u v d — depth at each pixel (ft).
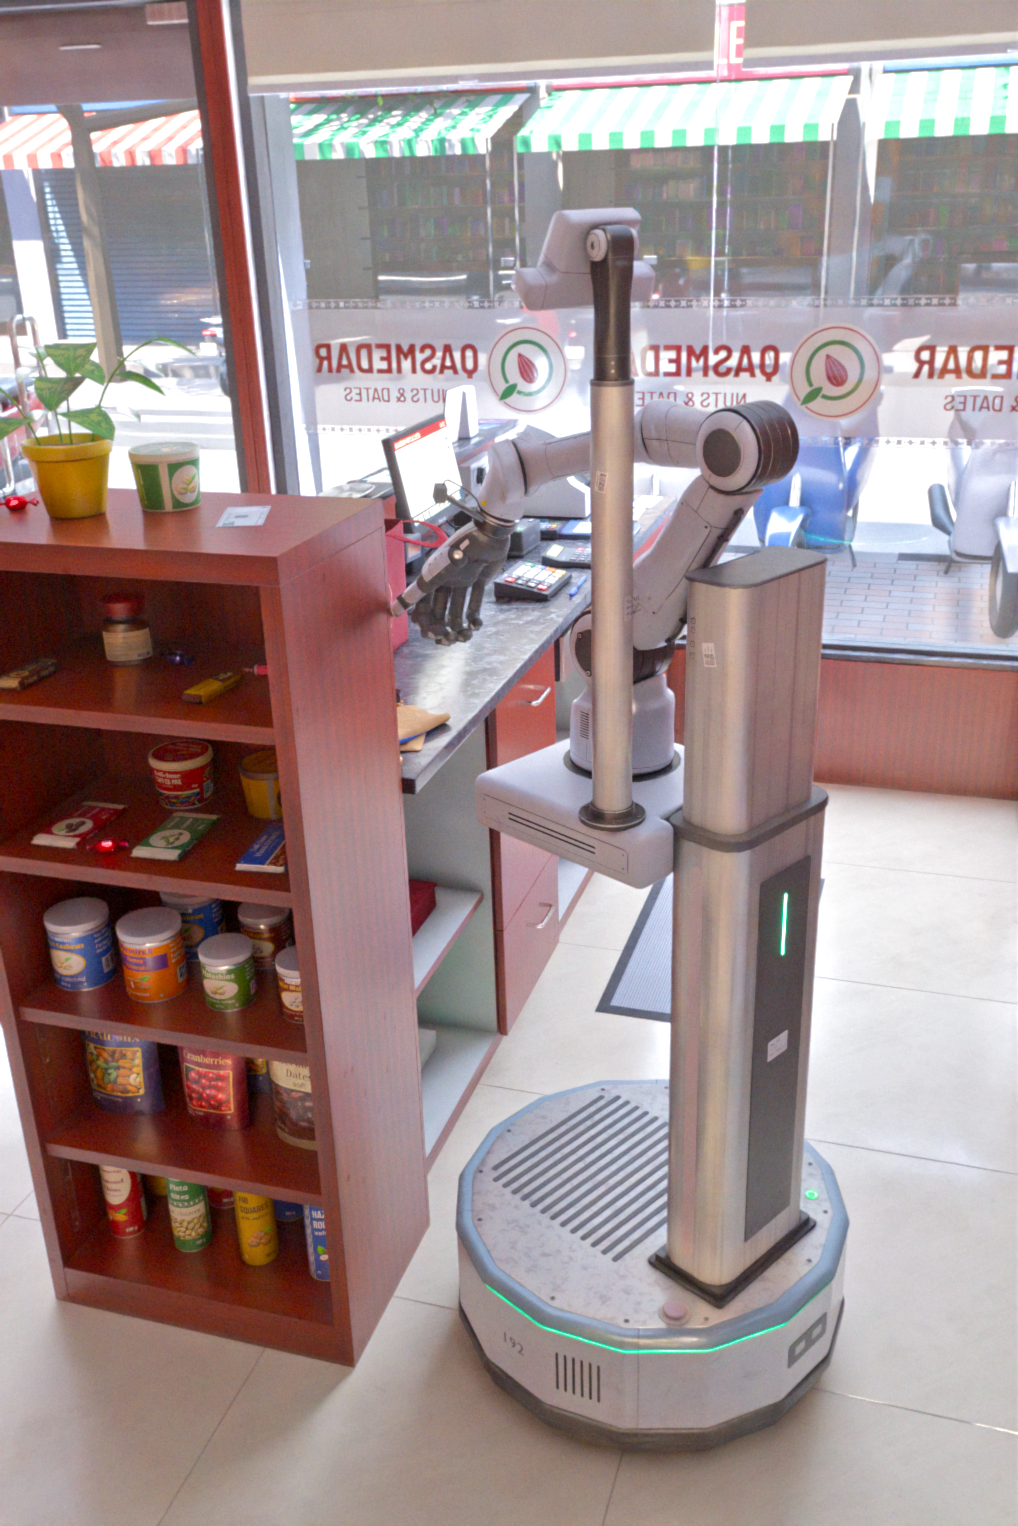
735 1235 6.585
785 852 5.982
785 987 6.282
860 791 14.147
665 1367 6.503
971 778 13.874
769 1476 6.749
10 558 6.079
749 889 5.854
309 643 6.051
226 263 14.141
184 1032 6.921
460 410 12.723
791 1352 6.720
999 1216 8.367
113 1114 7.739
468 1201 7.349
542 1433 7.011
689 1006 6.170
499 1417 7.108
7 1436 7.099
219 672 6.780
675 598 5.874
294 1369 7.433
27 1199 8.753
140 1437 7.065
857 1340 7.511
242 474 15.047
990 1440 6.910
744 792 5.728
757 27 11.857
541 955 10.461
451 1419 7.105
